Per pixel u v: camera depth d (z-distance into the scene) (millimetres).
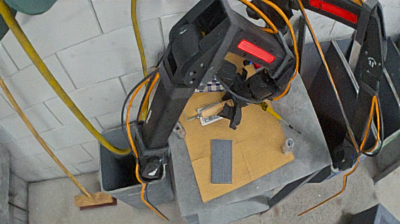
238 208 1201
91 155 1325
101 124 1091
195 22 383
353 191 1379
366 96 409
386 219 946
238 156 641
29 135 991
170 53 380
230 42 322
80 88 855
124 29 703
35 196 1435
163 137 489
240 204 1210
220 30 318
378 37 303
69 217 1384
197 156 646
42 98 820
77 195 1459
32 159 1194
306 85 1233
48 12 546
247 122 685
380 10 310
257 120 686
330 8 389
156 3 660
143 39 760
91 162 1403
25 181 1443
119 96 962
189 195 604
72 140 1139
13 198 1218
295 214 1364
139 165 561
